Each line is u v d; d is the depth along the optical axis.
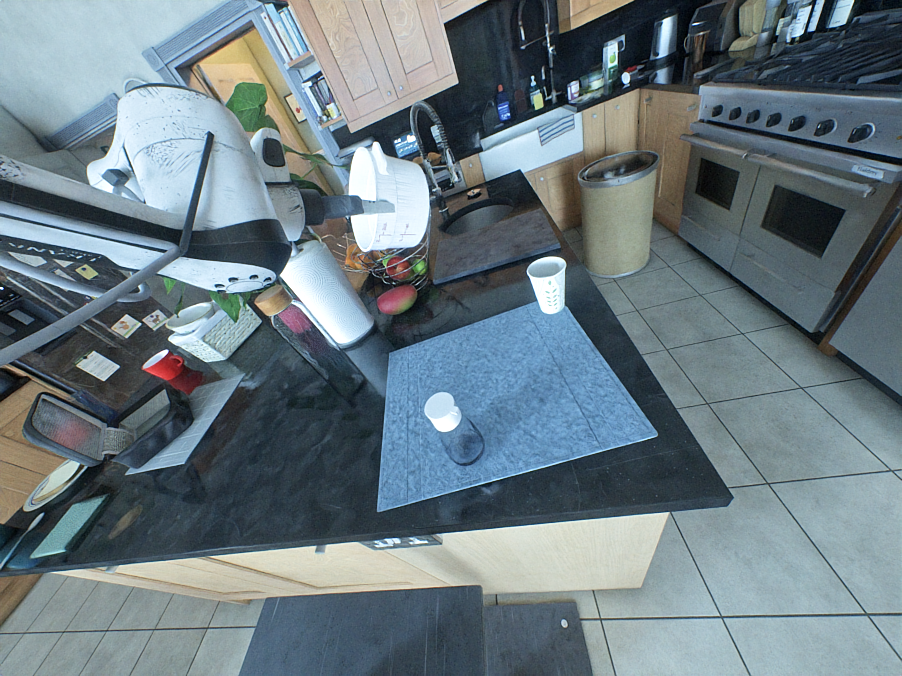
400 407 0.640
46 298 2.096
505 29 2.263
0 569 0.712
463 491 0.472
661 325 1.647
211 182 0.247
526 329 0.678
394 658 0.353
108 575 0.904
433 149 2.792
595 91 2.216
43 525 0.779
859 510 0.925
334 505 0.532
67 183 0.173
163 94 0.240
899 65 0.918
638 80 2.001
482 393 0.592
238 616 1.325
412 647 0.354
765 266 1.377
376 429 0.624
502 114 2.527
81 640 1.500
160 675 1.265
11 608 1.779
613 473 0.419
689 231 1.854
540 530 0.570
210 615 1.370
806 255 1.174
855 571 0.847
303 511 0.545
